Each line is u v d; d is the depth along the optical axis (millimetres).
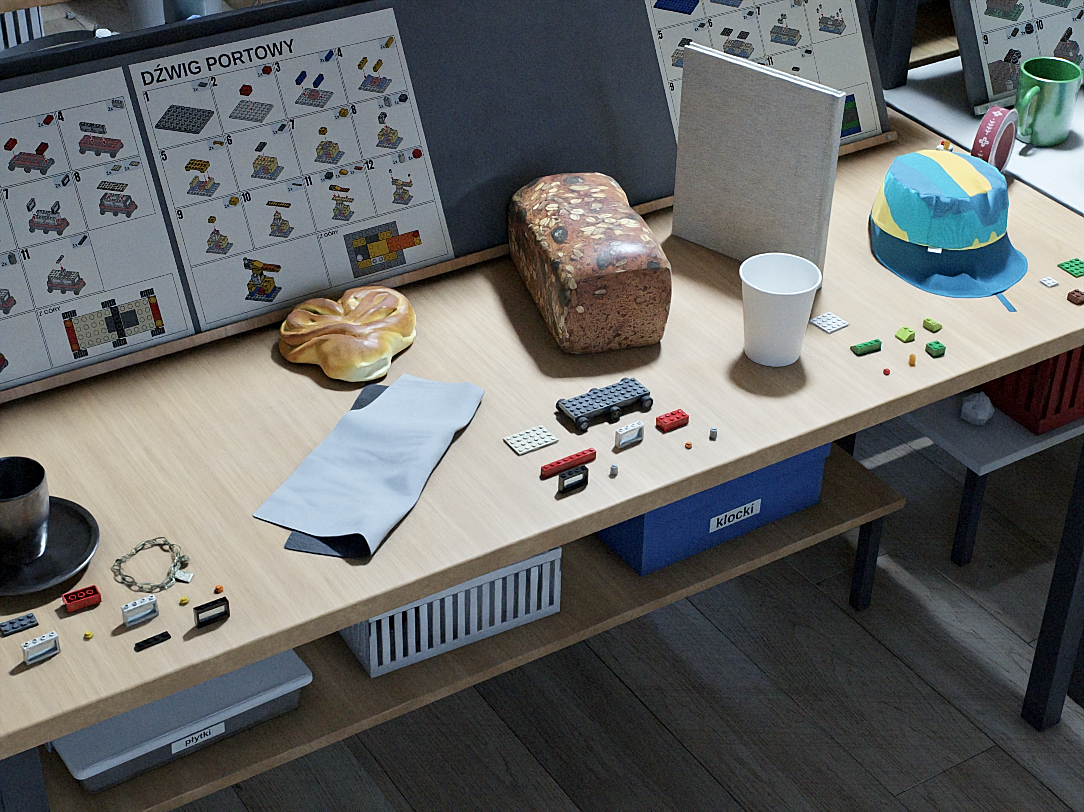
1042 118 2501
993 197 2201
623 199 2149
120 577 1744
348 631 2434
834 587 2905
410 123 2181
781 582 2912
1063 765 2597
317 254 2133
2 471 1745
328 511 1826
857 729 2647
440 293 2179
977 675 2745
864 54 2497
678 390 2021
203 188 2064
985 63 2599
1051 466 3181
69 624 1688
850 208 2371
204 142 2063
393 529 1812
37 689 1618
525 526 1820
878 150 2508
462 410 1964
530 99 2257
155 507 1833
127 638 1674
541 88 2264
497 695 2690
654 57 2339
